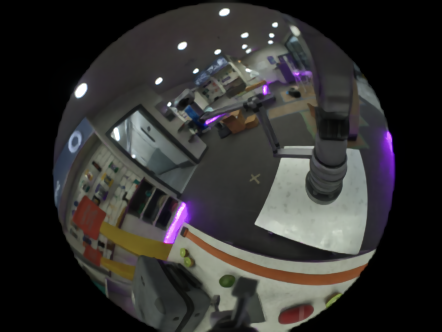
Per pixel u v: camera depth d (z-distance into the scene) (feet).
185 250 1.232
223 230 3.200
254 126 6.454
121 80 2.070
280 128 4.668
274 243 2.005
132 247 1.234
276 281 0.478
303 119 3.886
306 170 1.441
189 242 1.420
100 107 2.004
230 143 7.042
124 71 1.652
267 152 4.255
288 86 8.570
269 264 0.654
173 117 6.690
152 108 5.342
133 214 3.415
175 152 7.886
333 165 0.597
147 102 4.960
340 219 0.630
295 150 1.134
